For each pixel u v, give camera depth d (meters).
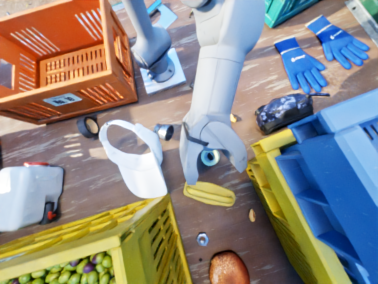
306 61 0.480
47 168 0.448
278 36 0.525
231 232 0.420
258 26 0.176
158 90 0.515
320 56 0.495
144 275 0.193
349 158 0.092
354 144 0.091
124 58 0.506
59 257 0.167
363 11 0.502
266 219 0.417
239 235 0.416
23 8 1.583
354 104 0.096
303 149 0.126
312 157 0.120
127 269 0.165
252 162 0.253
